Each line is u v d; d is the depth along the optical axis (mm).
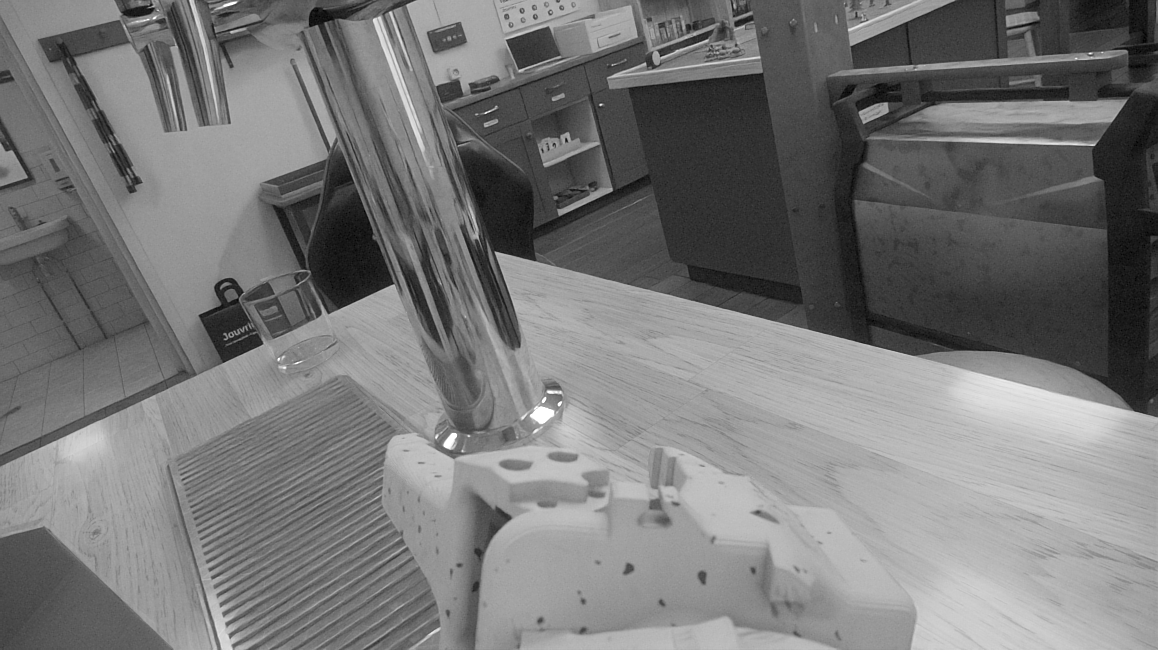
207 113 353
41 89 3313
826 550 121
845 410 472
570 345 674
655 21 4672
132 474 685
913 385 476
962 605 322
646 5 5006
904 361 503
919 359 500
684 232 3038
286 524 489
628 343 645
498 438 542
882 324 1770
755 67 2294
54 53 3306
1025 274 1369
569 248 4067
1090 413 408
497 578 105
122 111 3501
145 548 558
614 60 4422
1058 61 1288
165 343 3917
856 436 446
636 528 105
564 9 4683
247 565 458
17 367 4884
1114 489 356
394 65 458
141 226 3628
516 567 105
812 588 104
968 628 312
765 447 460
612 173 4566
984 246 1419
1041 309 1371
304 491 519
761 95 2390
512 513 115
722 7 4951
